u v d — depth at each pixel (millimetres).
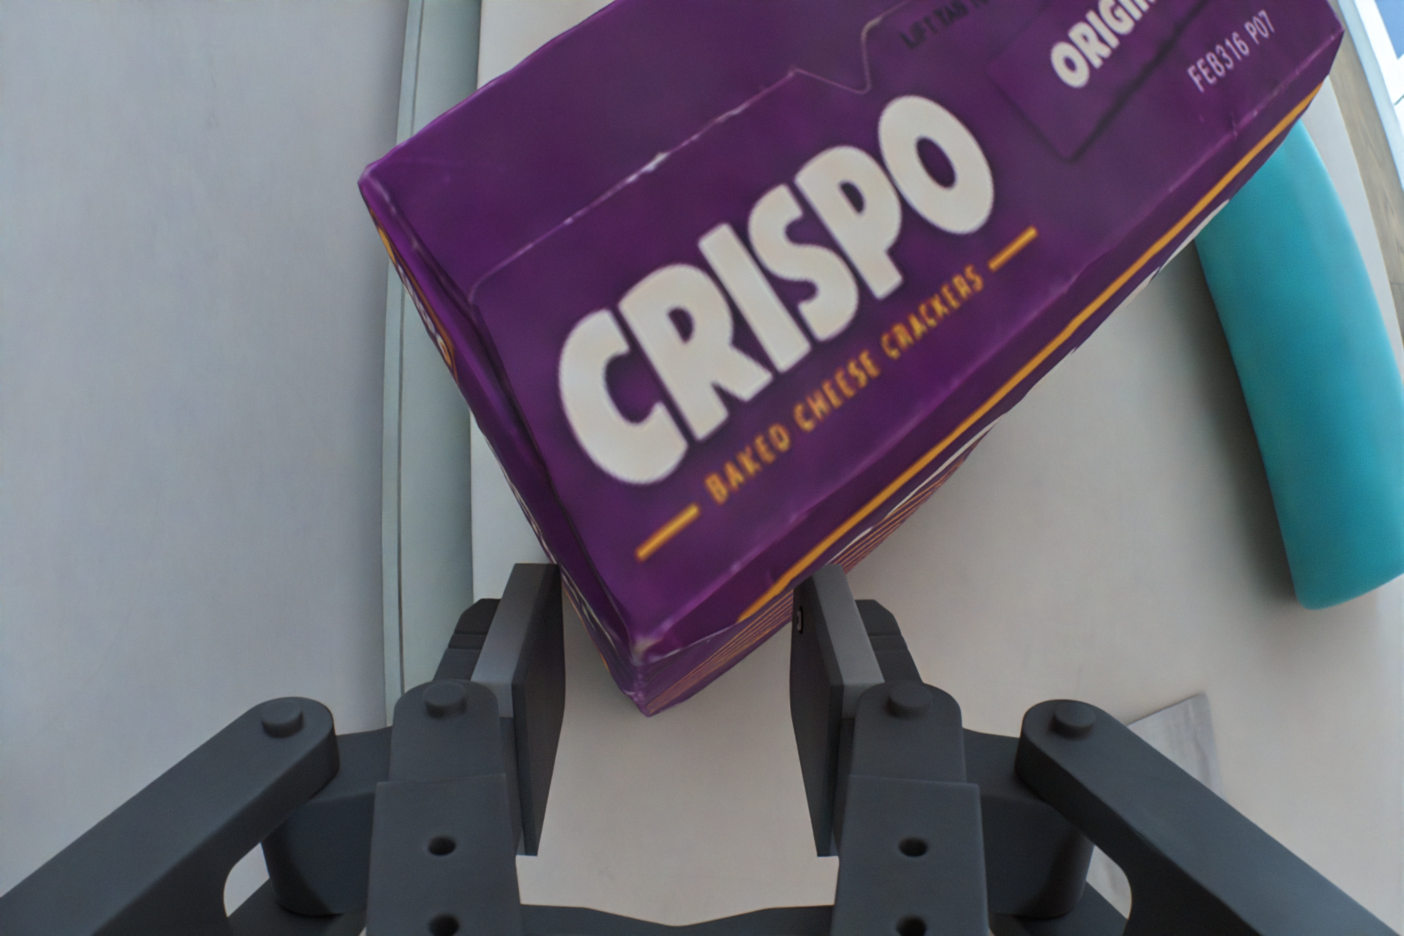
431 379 363
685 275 104
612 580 96
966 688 307
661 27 111
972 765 99
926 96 111
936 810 75
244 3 199
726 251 105
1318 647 314
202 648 177
